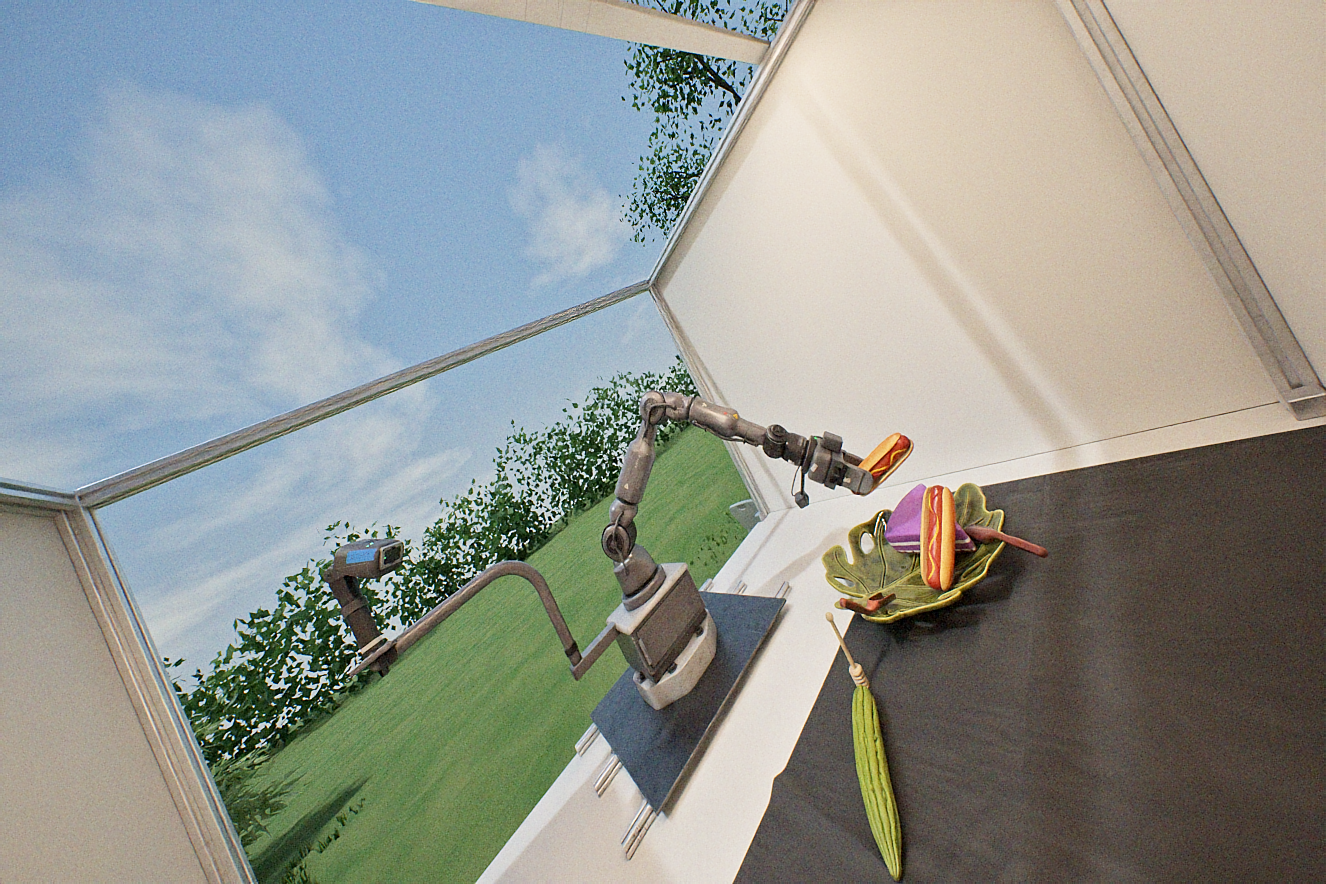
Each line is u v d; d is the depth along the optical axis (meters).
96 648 0.546
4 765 0.407
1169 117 0.453
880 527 0.747
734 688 0.663
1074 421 0.637
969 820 0.341
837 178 0.785
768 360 1.107
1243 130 0.273
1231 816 0.258
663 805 0.548
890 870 0.338
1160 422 0.563
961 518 0.622
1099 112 0.505
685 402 0.771
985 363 0.704
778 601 0.792
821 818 0.413
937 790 0.375
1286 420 0.455
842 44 0.695
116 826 0.476
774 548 1.083
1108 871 0.272
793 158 0.839
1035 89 0.540
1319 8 0.147
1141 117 0.471
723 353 1.245
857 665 0.528
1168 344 0.531
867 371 0.886
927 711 0.443
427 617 0.598
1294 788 0.252
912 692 0.473
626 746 0.715
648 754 0.656
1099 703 0.350
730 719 0.637
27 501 0.521
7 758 0.412
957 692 0.439
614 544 0.807
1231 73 0.244
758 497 1.350
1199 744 0.293
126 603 0.586
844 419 0.981
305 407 0.763
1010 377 0.682
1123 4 0.387
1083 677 0.374
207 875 0.549
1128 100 0.471
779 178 0.881
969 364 0.724
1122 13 0.408
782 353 1.058
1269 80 0.206
